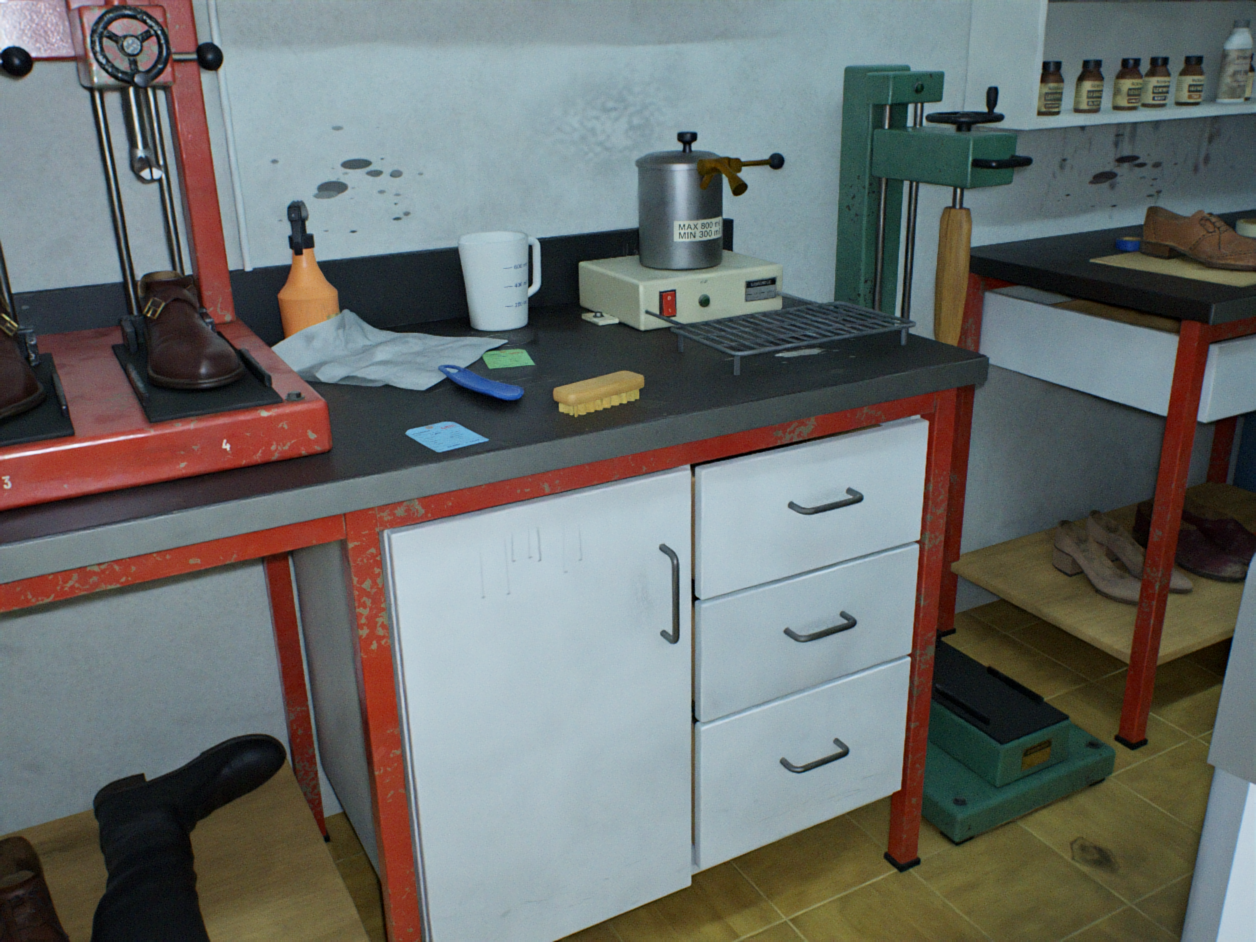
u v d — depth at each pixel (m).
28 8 1.325
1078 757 2.006
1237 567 2.372
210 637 1.802
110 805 1.642
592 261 1.844
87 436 1.103
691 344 1.627
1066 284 2.050
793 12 1.970
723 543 1.456
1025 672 2.410
